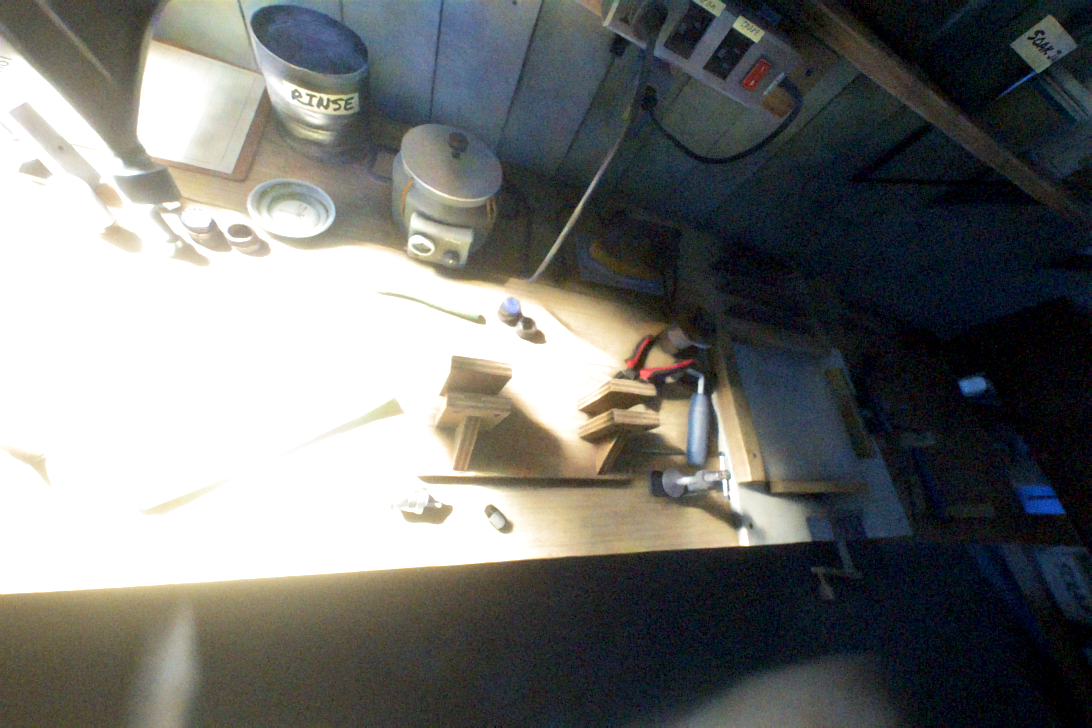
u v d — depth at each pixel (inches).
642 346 24.90
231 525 13.54
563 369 21.51
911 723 64.19
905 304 51.06
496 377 15.65
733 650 56.39
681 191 32.52
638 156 29.24
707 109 25.95
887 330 48.81
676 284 29.93
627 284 26.85
